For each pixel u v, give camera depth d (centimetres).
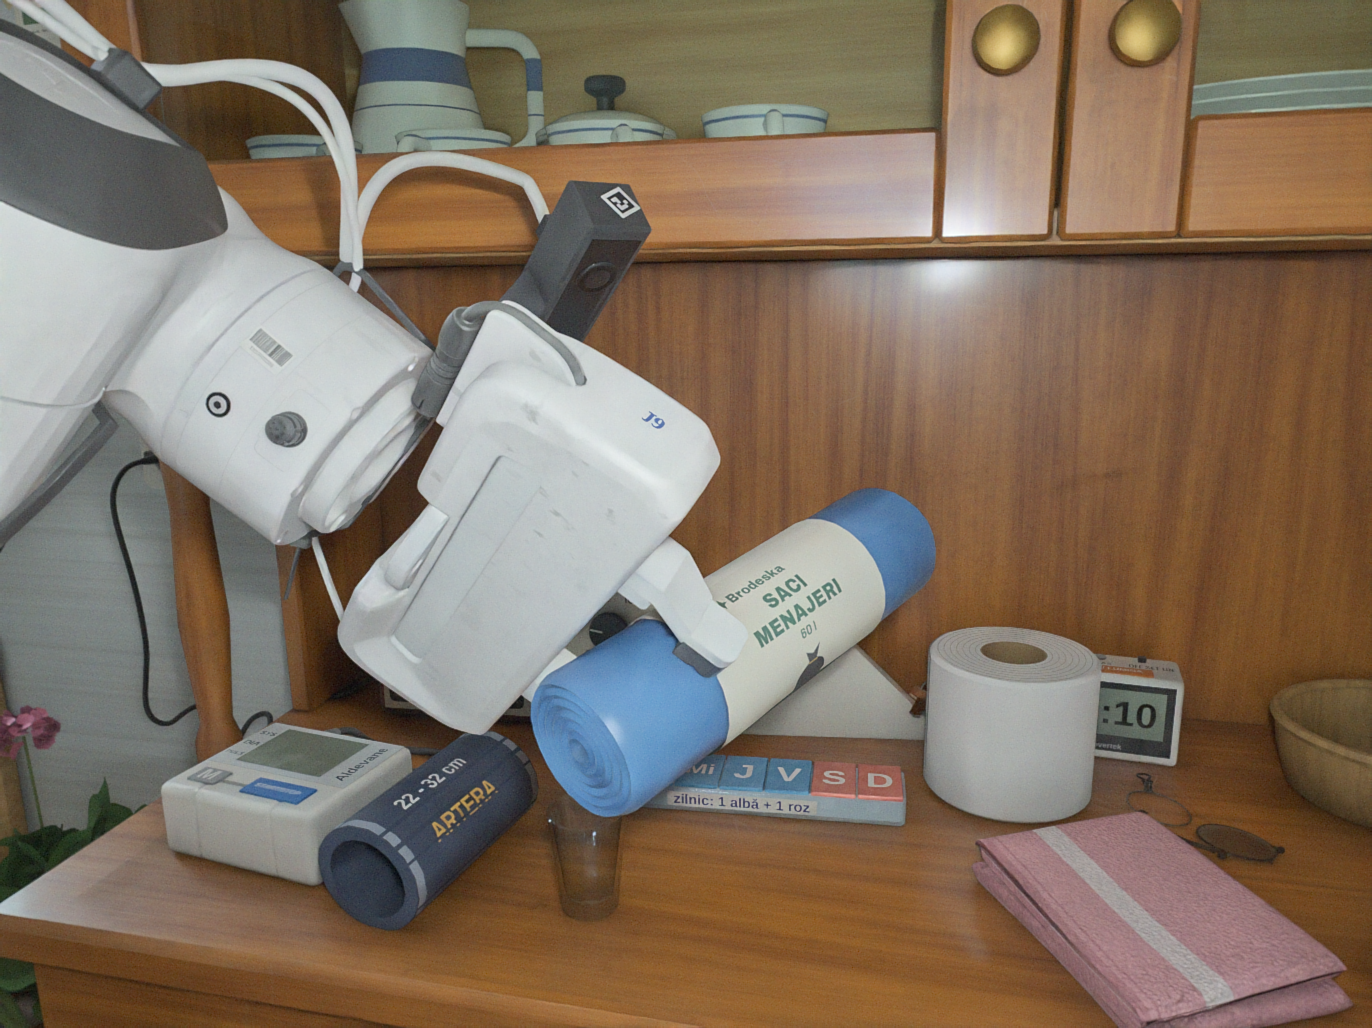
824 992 50.5
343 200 36.6
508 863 62.1
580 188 39.5
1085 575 80.2
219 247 31.5
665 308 83.4
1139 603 79.7
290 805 59.8
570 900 58.3
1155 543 78.5
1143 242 50.2
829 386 81.7
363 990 52.0
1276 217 46.8
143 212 25.8
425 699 41.8
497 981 51.6
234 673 104.0
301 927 56.2
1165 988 46.6
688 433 29.9
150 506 101.9
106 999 59.5
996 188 49.4
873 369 80.6
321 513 33.9
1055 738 64.1
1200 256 73.3
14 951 57.4
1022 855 57.1
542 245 41.7
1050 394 77.9
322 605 85.1
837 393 81.7
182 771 108.5
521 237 55.5
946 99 49.1
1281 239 48.7
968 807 66.7
